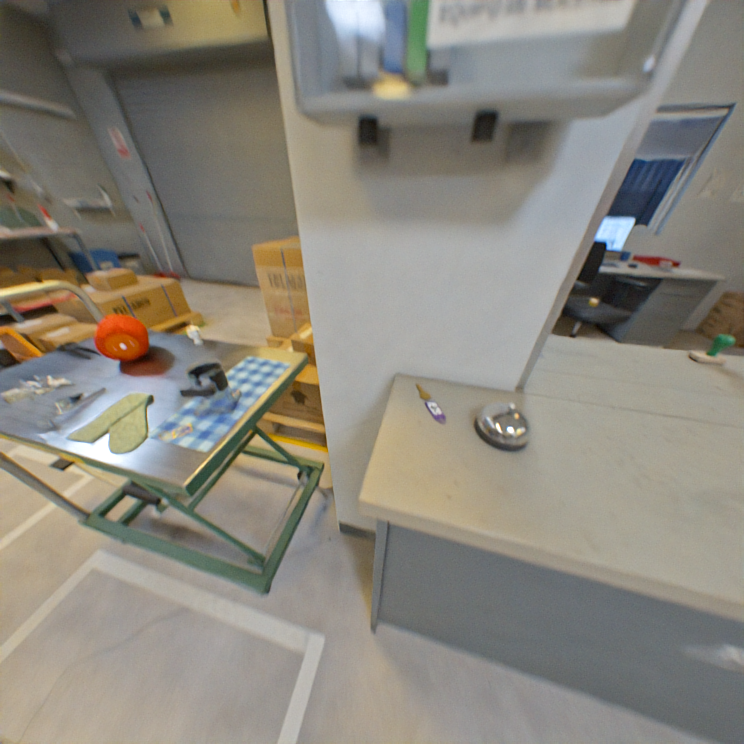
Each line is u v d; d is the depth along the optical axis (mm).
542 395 495
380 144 342
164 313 2571
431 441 393
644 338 2603
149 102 3139
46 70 3098
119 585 947
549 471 353
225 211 3662
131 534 922
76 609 889
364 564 1017
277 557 881
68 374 721
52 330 2046
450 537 309
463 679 776
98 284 2279
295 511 1012
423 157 342
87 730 689
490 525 292
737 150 2251
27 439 528
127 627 855
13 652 803
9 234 2589
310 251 453
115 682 757
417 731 698
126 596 921
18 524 1114
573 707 737
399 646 831
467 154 330
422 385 514
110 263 3686
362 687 759
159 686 753
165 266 4535
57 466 1037
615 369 580
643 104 281
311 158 375
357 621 878
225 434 549
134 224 4215
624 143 301
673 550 274
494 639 616
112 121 3413
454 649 828
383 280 449
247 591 880
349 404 649
